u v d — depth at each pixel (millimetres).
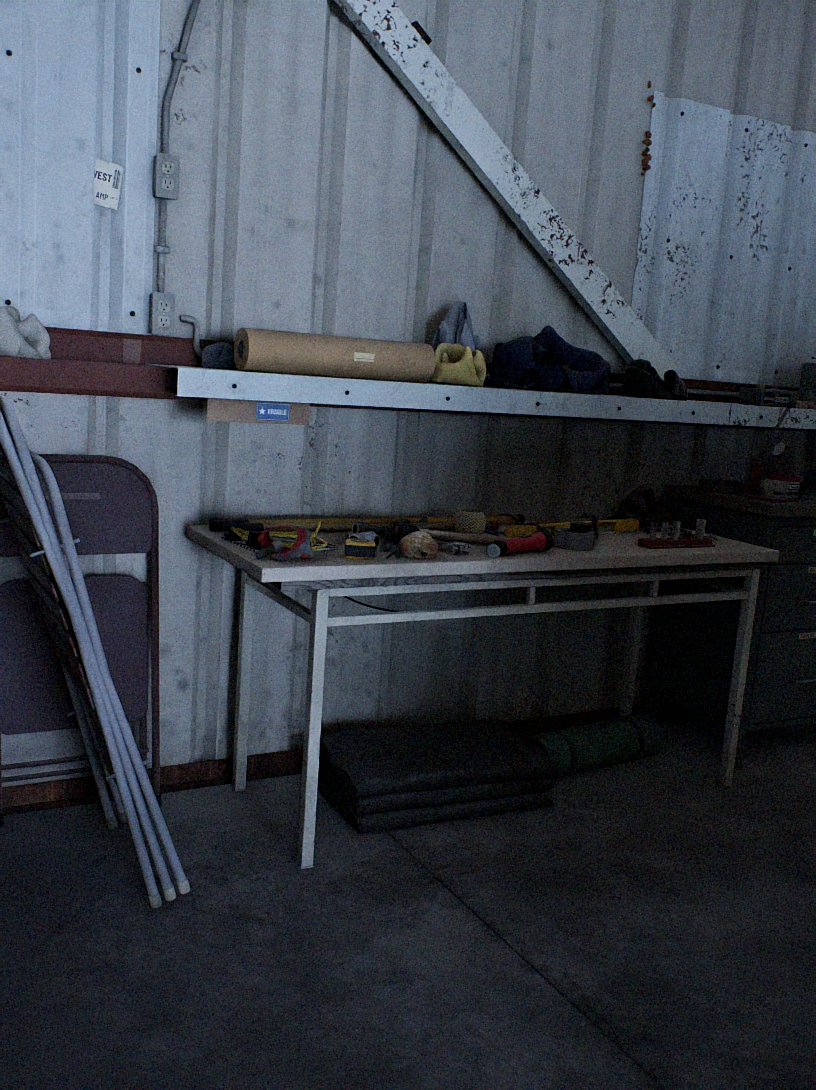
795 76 3605
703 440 3717
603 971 2157
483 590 3359
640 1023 1990
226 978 2036
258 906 2313
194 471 2796
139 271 2621
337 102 2827
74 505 2614
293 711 3120
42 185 2472
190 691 2908
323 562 2381
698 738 3648
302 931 2224
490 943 2232
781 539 3281
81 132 2492
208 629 2934
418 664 3284
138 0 2501
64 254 2530
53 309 2536
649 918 2386
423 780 2759
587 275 3217
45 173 2470
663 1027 1982
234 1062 1795
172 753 2915
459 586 2580
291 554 2331
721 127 3473
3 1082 1706
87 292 2568
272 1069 1785
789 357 3845
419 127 2966
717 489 3447
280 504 2942
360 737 3002
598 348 3407
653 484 3636
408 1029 1920
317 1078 1771
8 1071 1732
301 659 3101
